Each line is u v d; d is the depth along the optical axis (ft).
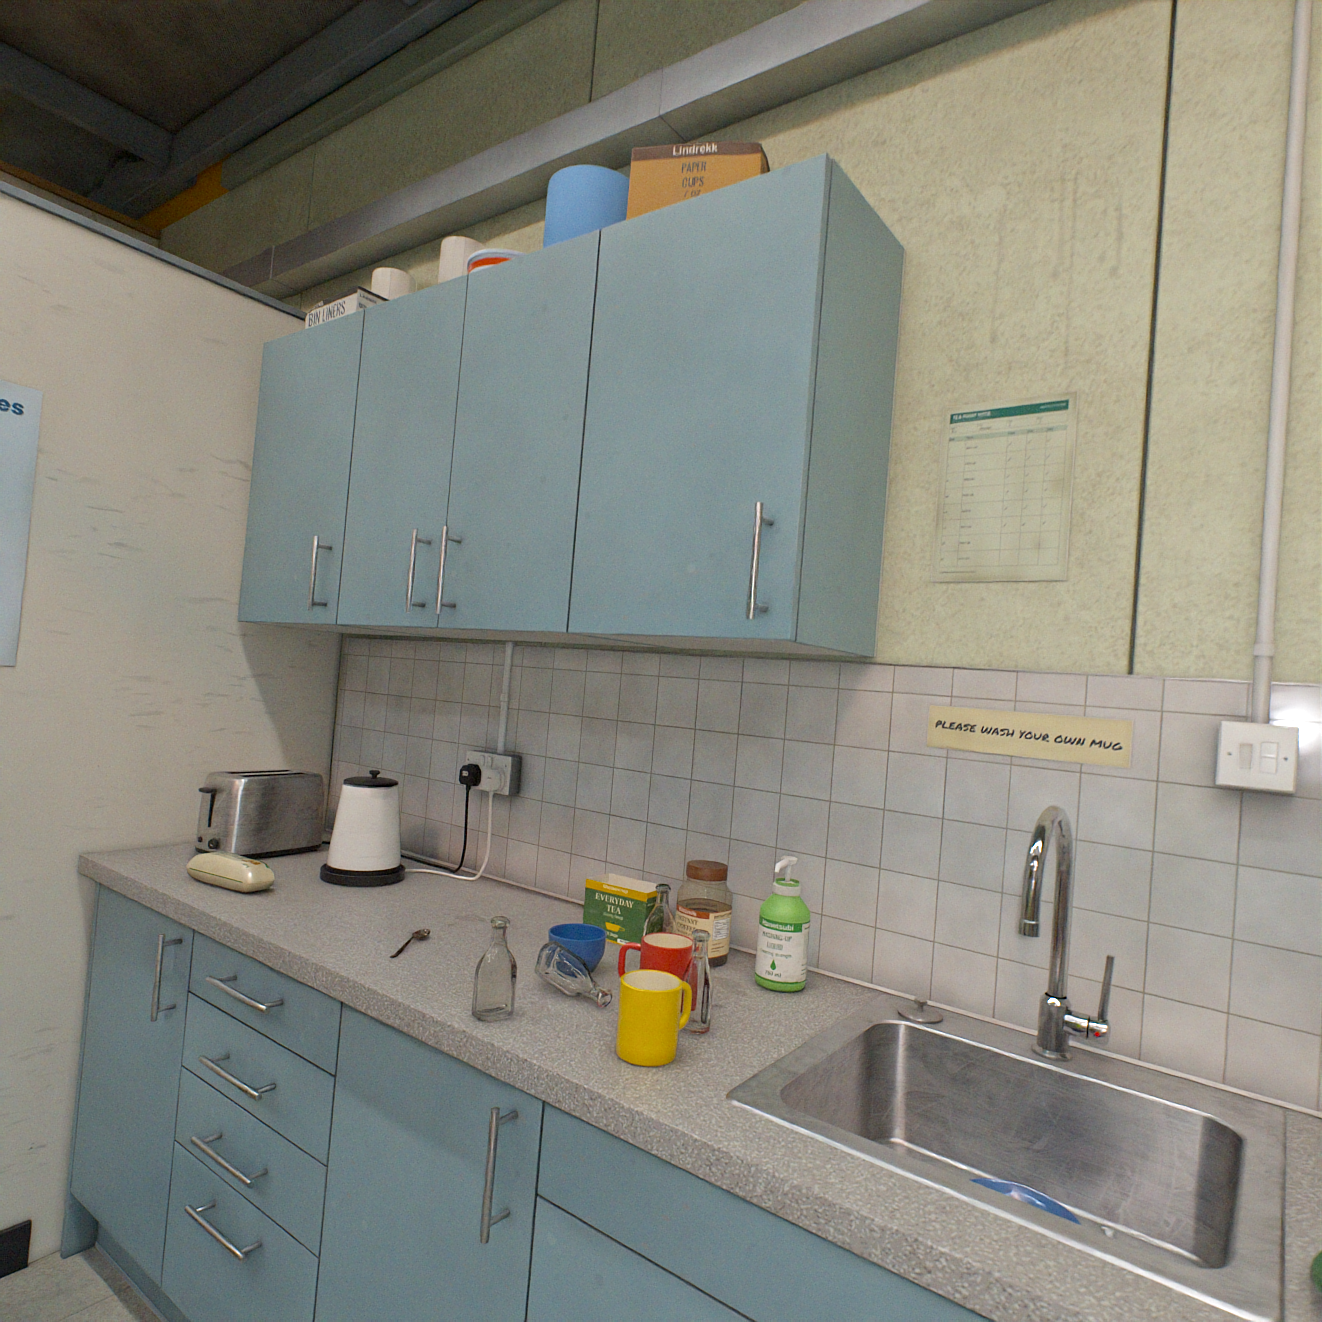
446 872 6.626
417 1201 4.027
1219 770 3.722
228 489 7.085
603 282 4.890
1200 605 3.955
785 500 4.085
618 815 5.867
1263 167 3.927
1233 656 3.866
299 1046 4.681
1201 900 3.847
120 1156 5.842
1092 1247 2.525
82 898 6.367
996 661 4.476
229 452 7.077
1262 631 3.756
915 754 4.668
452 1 7.312
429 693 7.154
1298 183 3.796
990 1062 3.978
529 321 5.236
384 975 4.315
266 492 6.957
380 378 6.123
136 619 6.571
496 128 7.193
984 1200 2.723
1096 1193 3.662
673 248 4.601
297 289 8.816
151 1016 5.416
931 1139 4.083
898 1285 2.676
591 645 6.159
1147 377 4.172
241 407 7.138
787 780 5.119
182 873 5.970
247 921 5.012
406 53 7.845
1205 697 3.891
